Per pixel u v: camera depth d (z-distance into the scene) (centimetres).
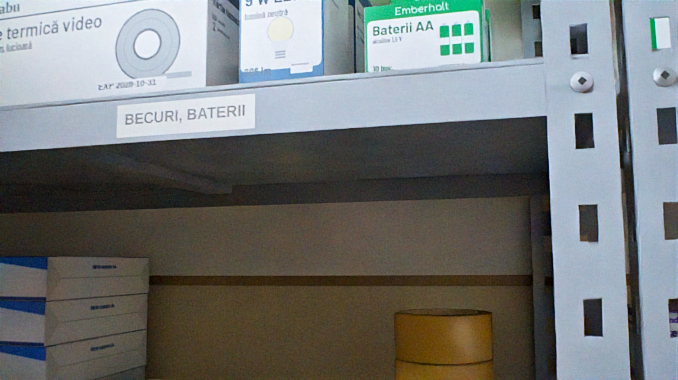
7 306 72.5
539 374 77.2
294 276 89.3
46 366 70.5
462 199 84.3
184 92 41.5
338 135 55.5
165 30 45.8
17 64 48.9
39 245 101.4
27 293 72.0
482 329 64.5
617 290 33.0
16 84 48.8
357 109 38.2
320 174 80.2
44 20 48.7
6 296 72.8
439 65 40.0
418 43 40.5
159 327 94.2
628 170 35.6
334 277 87.8
